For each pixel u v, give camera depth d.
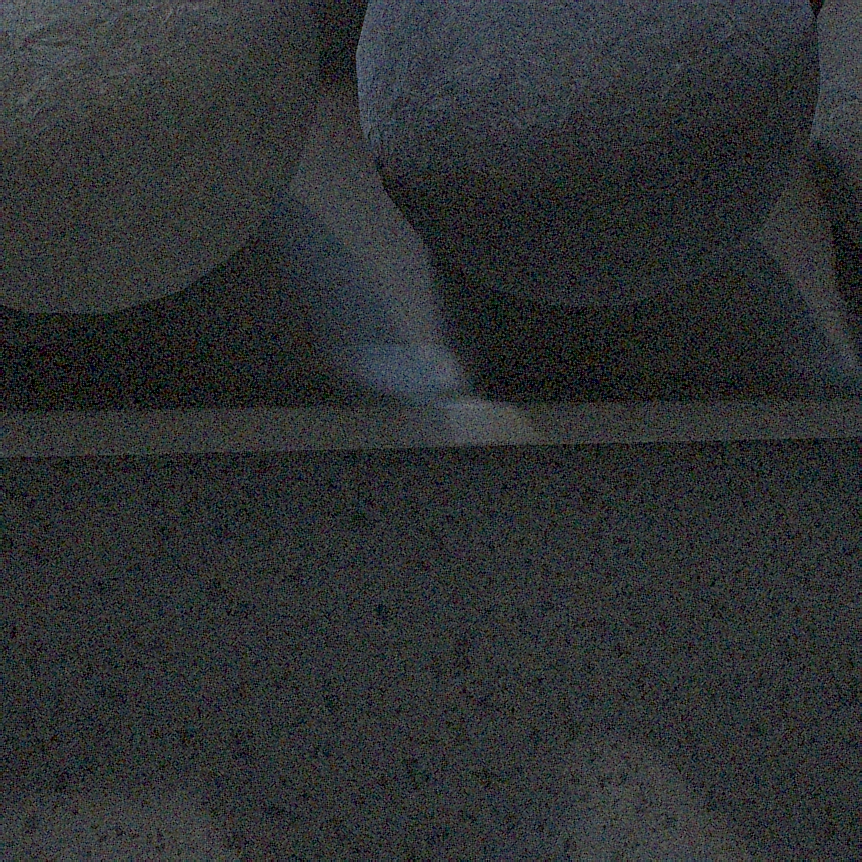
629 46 0.223
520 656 0.296
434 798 0.290
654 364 0.299
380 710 0.287
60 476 0.269
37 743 0.268
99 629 0.271
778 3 0.234
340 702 0.285
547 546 0.297
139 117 0.203
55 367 0.264
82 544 0.270
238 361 0.274
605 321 0.297
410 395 0.269
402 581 0.288
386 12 0.242
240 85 0.210
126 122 0.203
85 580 0.270
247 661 0.279
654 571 0.304
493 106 0.229
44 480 0.268
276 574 0.281
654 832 0.305
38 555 0.268
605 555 0.301
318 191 0.280
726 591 0.309
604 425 0.267
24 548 0.267
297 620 0.282
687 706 0.307
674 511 0.305
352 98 0.281
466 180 0.236
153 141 0.205
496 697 0.294
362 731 0.286
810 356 0.310
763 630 0.312
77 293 0.221
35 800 0.268
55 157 0.203
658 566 0.304
